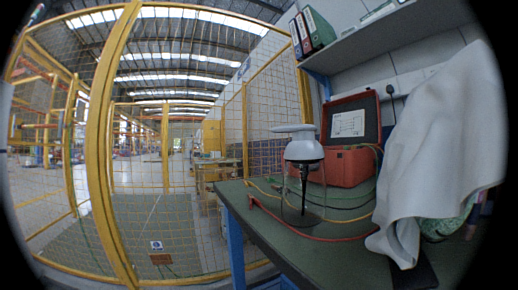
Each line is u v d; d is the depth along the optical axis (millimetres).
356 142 578
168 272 640
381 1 385
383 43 409
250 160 2046
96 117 416
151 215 1476
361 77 648
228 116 3086
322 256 118
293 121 1233
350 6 582
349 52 548
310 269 102
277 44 1404
